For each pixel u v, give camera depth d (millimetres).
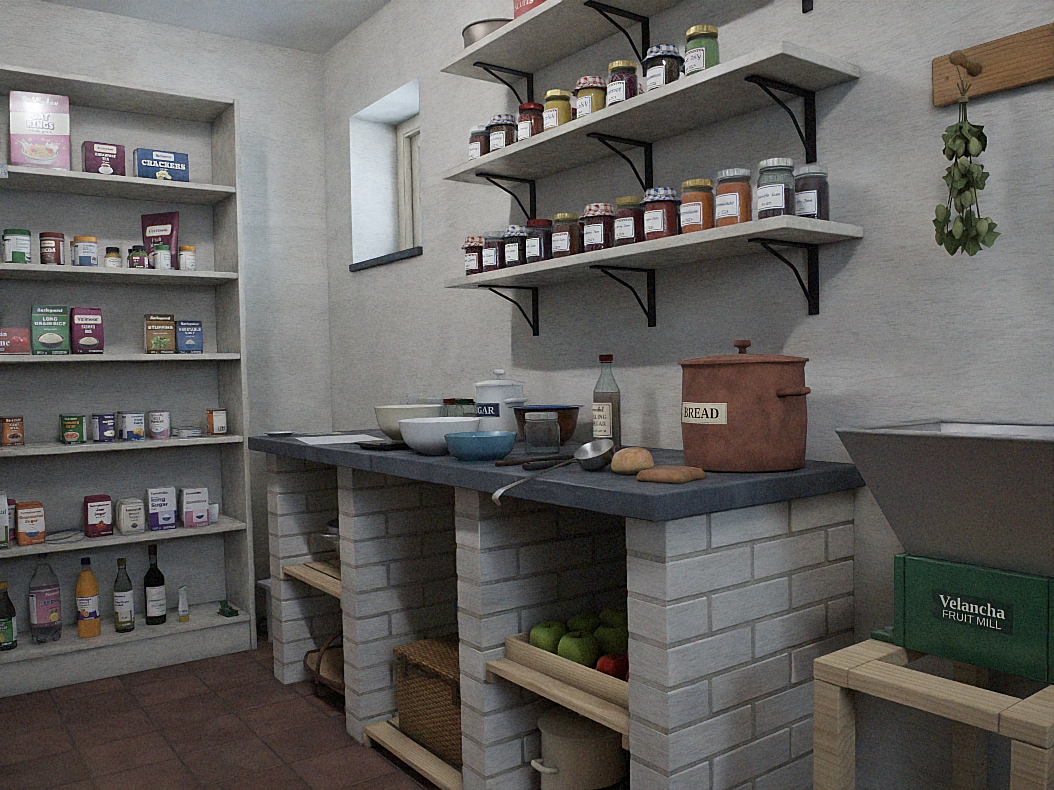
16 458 3169
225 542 3601
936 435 1198
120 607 3148
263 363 3718
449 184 3013
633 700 1533
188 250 3260
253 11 3365
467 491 1955
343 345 3773
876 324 1722
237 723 2656
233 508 3493
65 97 3015
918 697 1164
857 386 1762
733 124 1994
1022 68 1451
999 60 1482
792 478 1608
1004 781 1542
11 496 3161
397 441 2406
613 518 2156
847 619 1763
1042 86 1447
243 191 3655
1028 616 1182
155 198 3386
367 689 2490
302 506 3003
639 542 1506
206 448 3580
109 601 3365
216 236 3544
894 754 1720
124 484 3394
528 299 2665
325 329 3882
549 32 2280
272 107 3721
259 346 3706
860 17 1719
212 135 3547
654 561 1480
